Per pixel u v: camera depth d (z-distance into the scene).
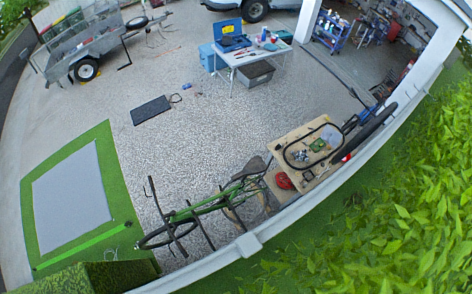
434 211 0.539
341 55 3.986
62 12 3.910
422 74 1.844
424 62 1.704
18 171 2.350
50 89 3.372
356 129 2.948
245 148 2.709
